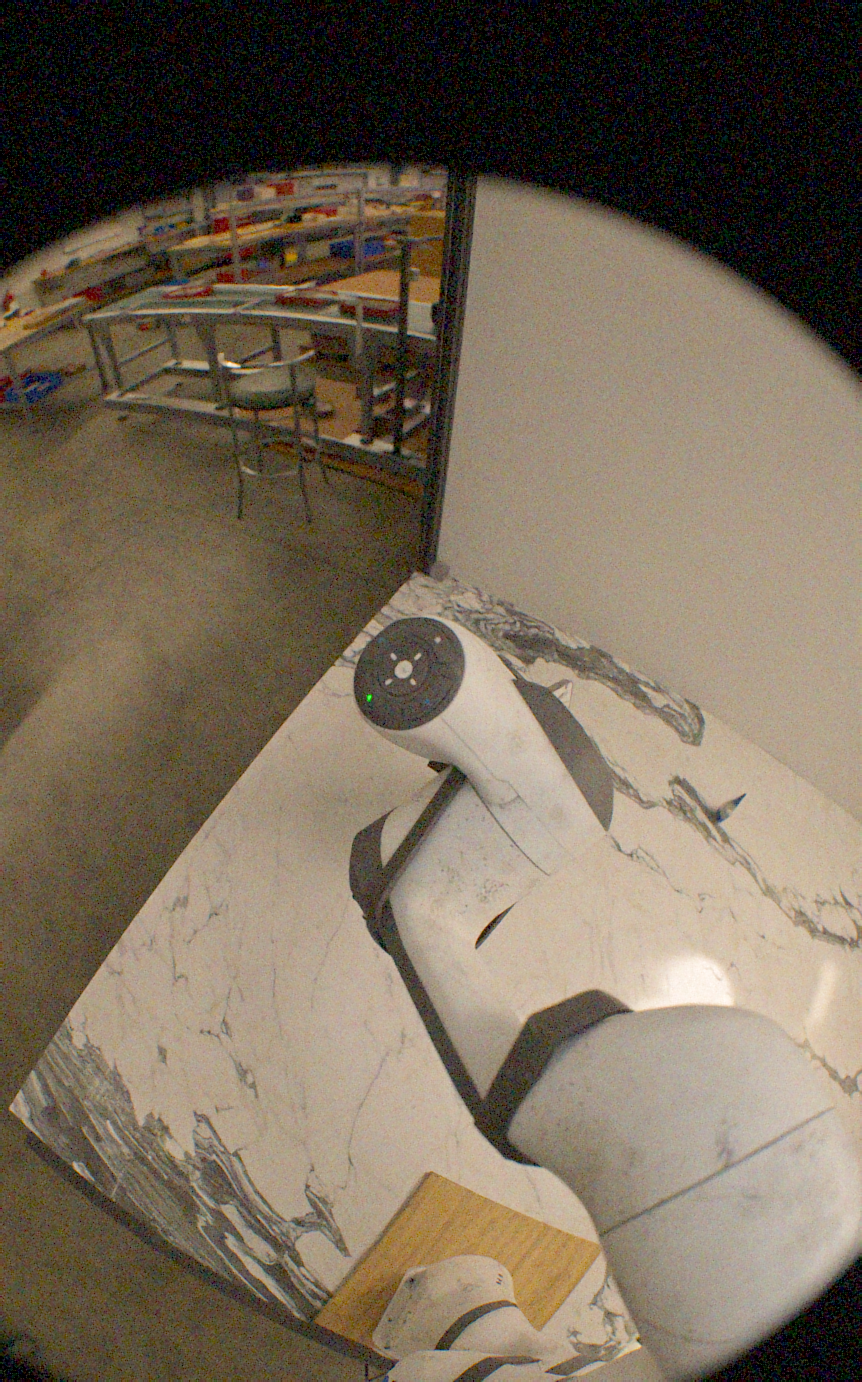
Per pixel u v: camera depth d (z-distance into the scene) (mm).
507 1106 226
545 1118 209
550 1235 658
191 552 2388
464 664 311
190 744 1995
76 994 1650
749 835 916
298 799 936
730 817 930
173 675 2113
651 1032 195
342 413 2566
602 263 428
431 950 320
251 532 2434
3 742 2006
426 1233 667
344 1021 803
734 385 485
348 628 2197
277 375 1905
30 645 2197
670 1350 112
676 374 526
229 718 2036
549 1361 339
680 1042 183
